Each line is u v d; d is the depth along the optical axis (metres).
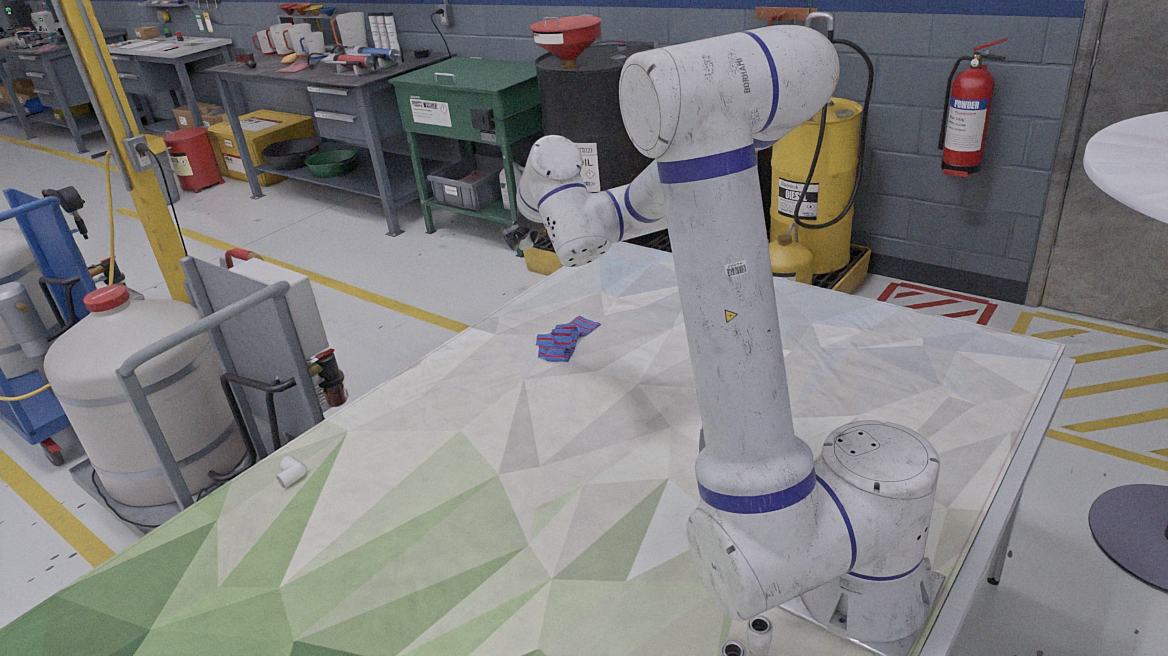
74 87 7.051
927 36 3.122
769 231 3.938
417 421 1.796
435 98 4.120
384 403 1.871
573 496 1.534
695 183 0.912
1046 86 2.948
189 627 1.349
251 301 1.850
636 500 1.507
